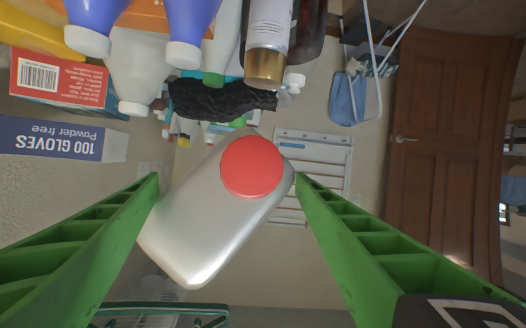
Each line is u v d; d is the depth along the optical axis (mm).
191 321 1947
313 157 2345
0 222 625
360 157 2416
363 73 2031
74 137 467
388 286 80
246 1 543
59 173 750
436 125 2261
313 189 157
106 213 124
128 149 1212
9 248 94
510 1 2004
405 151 2206
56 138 462
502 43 2359
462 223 2269
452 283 92
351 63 1975
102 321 1187
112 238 110
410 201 2193
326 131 2380
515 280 4006
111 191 1085
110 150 506
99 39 273
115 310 738
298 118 2349
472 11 2061
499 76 2353
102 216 125
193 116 769
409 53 2221
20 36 417
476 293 87
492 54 2346
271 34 384
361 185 2409
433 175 2243
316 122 2370
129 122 1188
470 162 2307
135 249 1470
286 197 2301
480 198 2299
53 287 78
